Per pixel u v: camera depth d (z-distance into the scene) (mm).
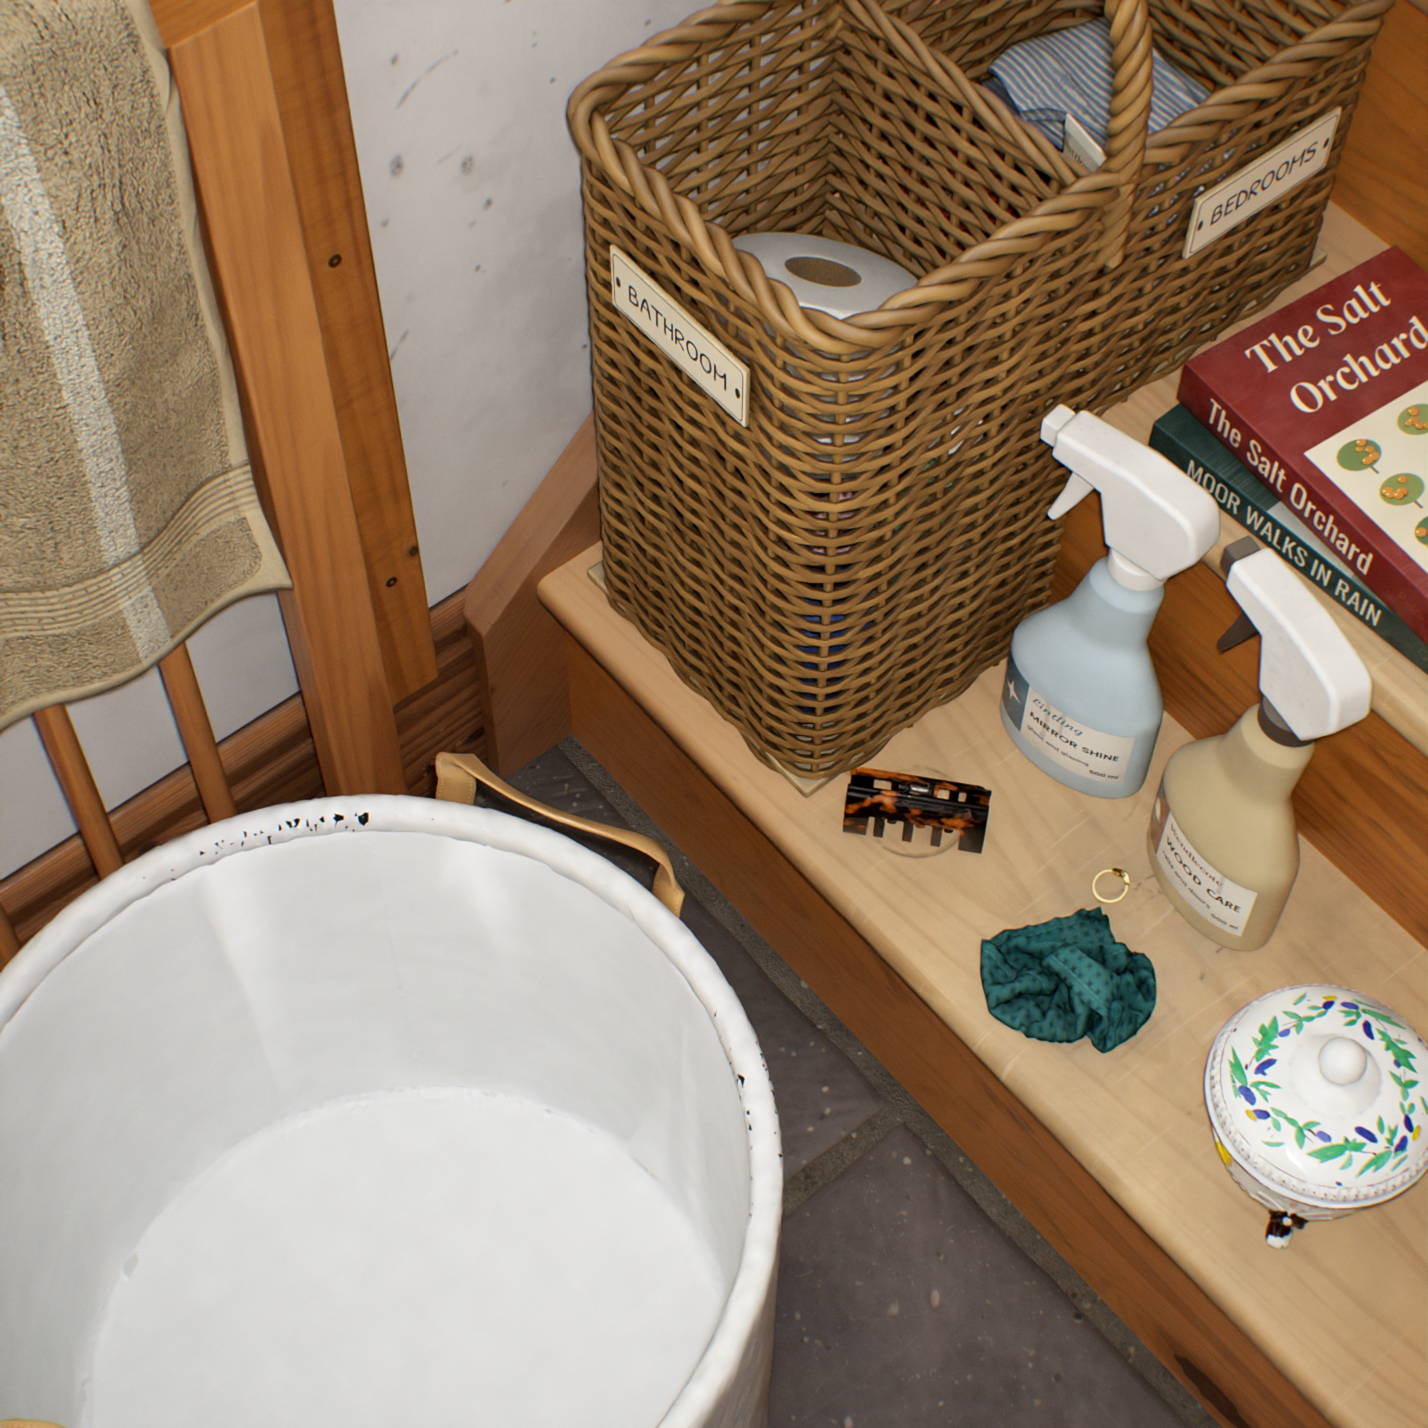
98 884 1256
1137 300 1296
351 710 1409
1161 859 1408
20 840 1425
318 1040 1481
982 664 1494
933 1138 1555
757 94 1311
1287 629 1202
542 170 1329
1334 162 1350
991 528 1374
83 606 1157
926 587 1360
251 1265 1492
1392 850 1381
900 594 1348
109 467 1098
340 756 1434
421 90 1225
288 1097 1525
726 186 1350
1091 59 1398
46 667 1187
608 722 1636
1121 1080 1364
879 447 1214
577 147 1336
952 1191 1533
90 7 939
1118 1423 1455
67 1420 1412
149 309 1058
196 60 1002
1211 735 1468
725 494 1300
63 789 1419
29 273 996
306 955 1394
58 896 1461
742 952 1623
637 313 1251
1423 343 1329
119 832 1464
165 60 983
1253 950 1408
